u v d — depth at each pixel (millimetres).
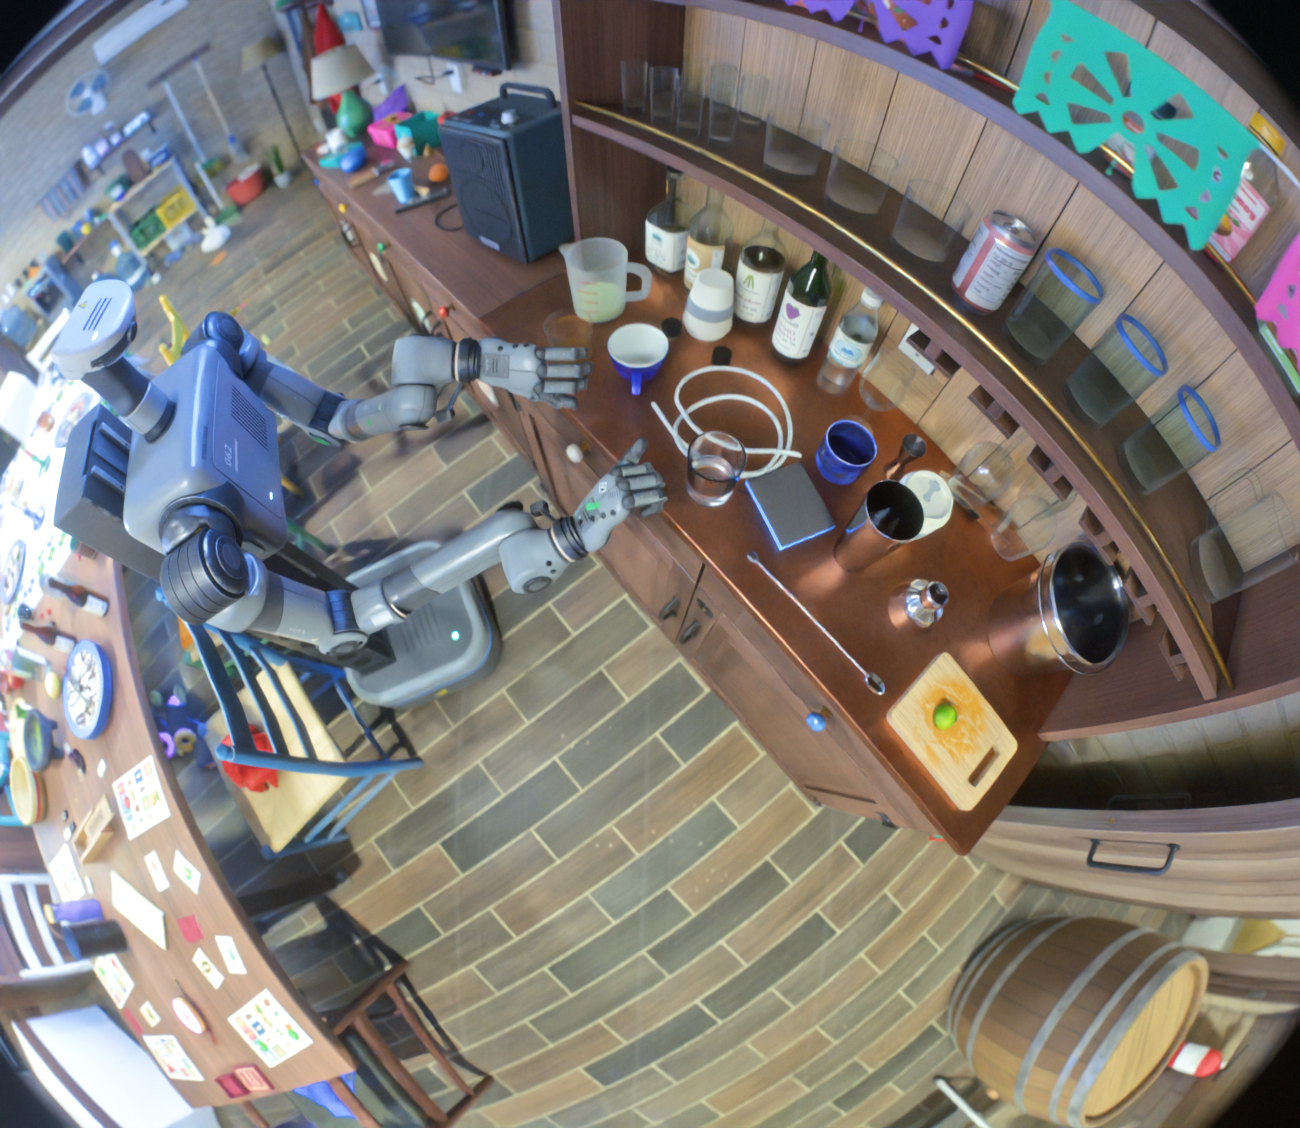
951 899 1333
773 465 819
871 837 1432
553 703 1590
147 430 444
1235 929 691
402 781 1495
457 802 1479
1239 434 298
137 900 636
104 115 1071
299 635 650
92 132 1097
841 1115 1018
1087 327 445
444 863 1409
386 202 1220
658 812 1479
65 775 723
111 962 536
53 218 1338
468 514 1800
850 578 757
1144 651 526
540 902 1376
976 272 411
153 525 457
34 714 672
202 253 2627
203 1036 527
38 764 626
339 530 1784
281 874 1349
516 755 1534
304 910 1301
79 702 767
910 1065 1084
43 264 1482
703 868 1417
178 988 566
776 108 578
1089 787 906
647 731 1562
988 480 776
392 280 1649
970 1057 868
